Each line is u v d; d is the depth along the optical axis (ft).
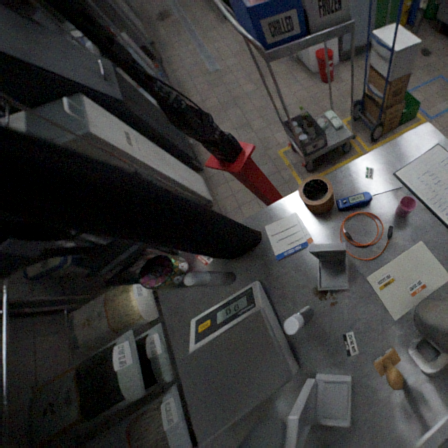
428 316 0.859
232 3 2.332
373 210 1.295
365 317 1.057
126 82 3.728
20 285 2.027
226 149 1.763
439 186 1.341
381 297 1.085
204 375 0.818
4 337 1.129
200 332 0.945
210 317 0.986
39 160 0.382
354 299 1.092
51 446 1.412
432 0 7.093
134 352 1.679
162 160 3.664
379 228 1.247
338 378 0.927
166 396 1.756
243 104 5.954
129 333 1.734
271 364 0.830
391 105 4.634
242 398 0.788
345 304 1.083
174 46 7.120
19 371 1.738
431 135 1.531
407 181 1.359
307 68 6.568
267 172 5.014
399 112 4.948
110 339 1.903
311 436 0.880
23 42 2.523
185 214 0.697
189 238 0.756
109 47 0.934
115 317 1.893
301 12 2.241
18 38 2.508
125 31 5.912
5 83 2.443
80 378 1.494
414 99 5.329
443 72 6.416
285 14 2.177
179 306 1.088
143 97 4.032
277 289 1.116
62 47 2.932
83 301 2.194
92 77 2.985
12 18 2.629
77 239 0.827
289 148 5.295
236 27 2.050
